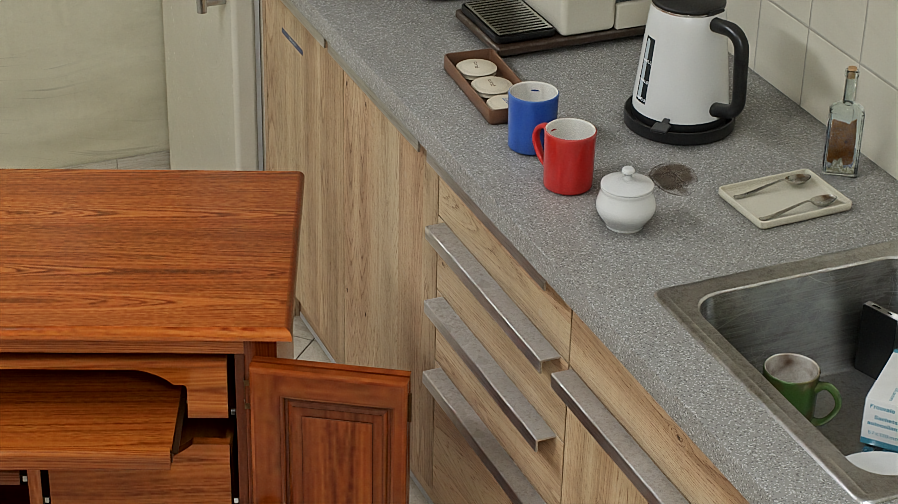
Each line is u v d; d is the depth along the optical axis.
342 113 3.807
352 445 3.071
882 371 2.870
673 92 3.240
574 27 3.561
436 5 3.747
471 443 3.384
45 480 3.244
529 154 3.218
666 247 2.975
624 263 2.931
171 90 4.779
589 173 3.102
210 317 3.059
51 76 4.794
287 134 4.155
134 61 4.861
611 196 2.976
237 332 3.032
